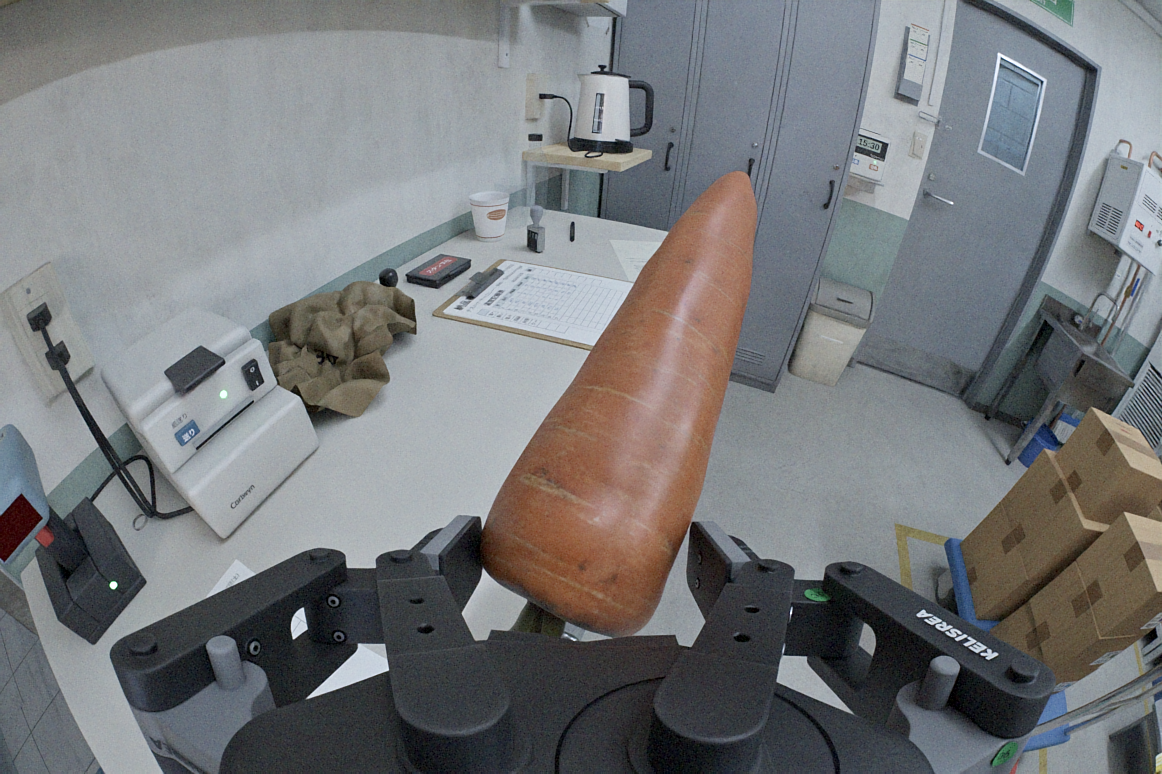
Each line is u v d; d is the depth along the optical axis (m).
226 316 0.444
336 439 0.403
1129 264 0.926
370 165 0.595
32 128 0.132
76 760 0.328
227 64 0.309
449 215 0.837
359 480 0.366
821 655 0.073
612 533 0.104
